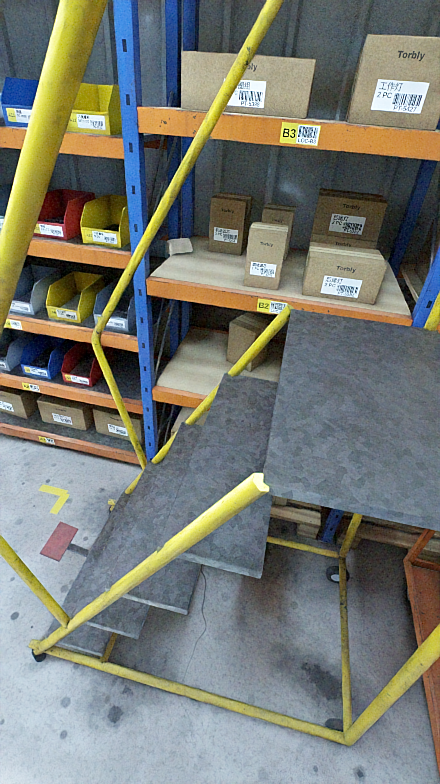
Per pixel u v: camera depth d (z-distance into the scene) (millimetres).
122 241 1353
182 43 1353
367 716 946
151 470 1454
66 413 2017
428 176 1291
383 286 1272
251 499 534
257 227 1117
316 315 970
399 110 861
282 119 873
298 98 955
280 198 1577
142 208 1067
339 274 1106
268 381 1139
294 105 965
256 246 1112
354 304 1134
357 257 1113
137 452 1467
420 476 551
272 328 1029
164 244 1805
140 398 1753
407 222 1386
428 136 831
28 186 344
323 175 1494
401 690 794
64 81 291
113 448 1978
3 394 2041
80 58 284
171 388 1471
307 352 818
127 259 1314
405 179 1441
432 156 850
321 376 747
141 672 1220
